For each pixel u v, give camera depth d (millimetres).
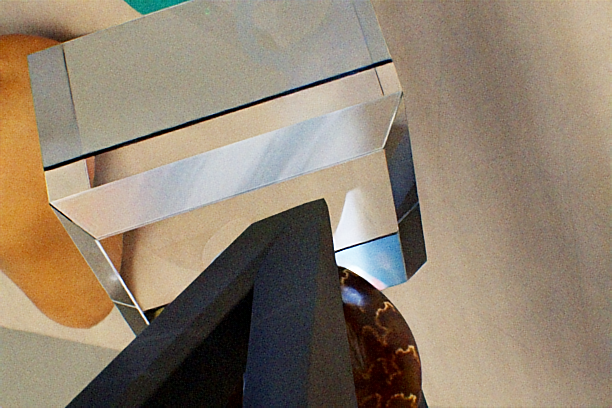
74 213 170
